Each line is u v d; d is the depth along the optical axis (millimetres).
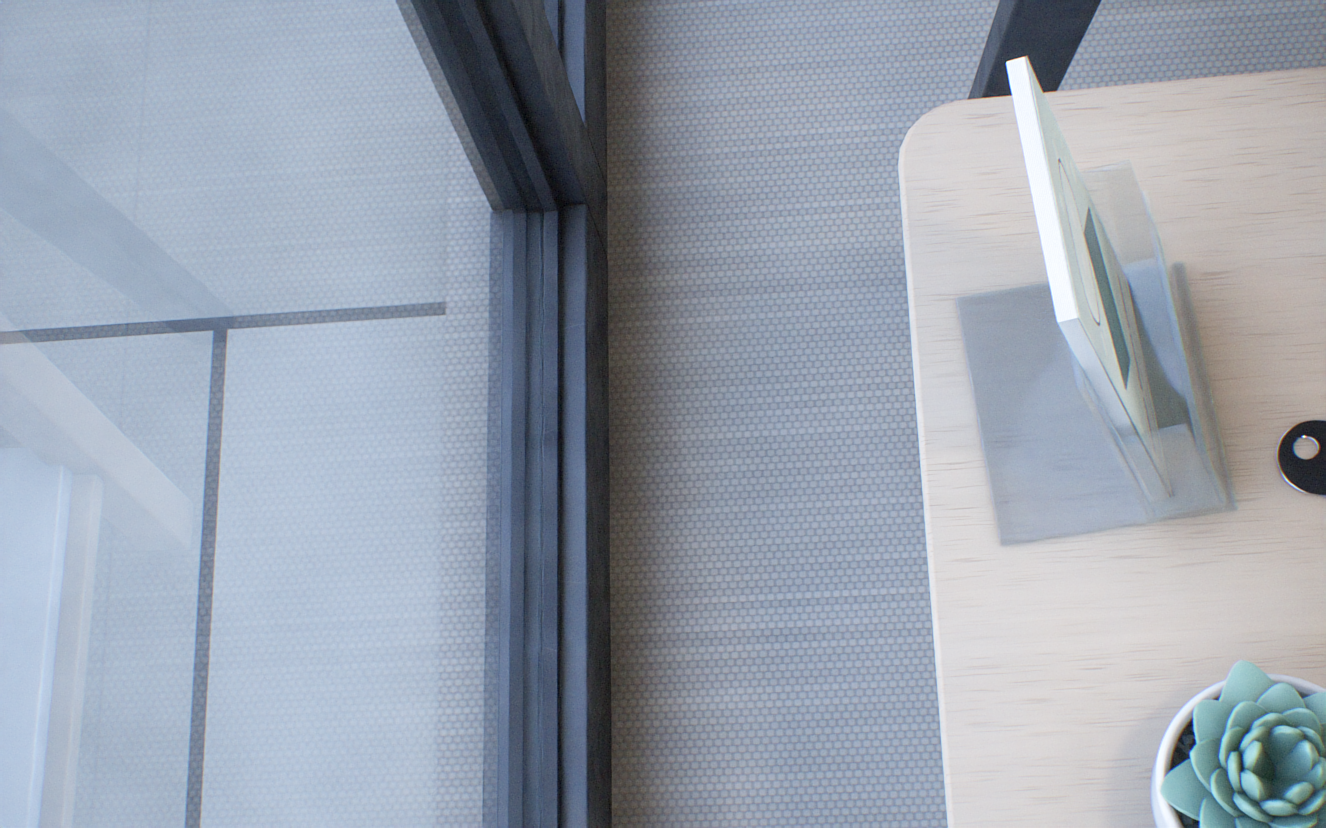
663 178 1511
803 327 1461
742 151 1510
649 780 1375
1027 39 1164
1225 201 999
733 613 1403
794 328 1462
